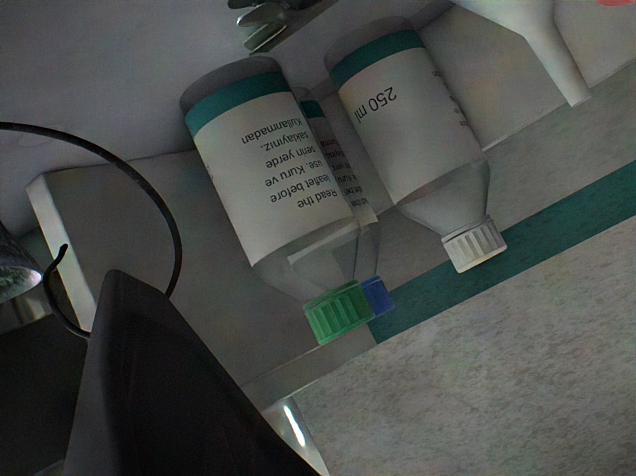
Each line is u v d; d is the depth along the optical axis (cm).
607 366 53.3
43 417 63.5
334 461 64.4
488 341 57.5
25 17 30.4
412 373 60.6
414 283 60.3
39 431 62.7
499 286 57.0
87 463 11.7
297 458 14.7
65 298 61.8
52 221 45.4
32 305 64.1
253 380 49.3
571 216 54.2
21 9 29.7
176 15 36.1
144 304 15.7
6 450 60.3
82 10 31.9
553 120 54.6
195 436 14.0
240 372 48.7
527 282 55.9
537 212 55.4
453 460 59.2
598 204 53.3
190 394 14.7
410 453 60.9
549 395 55.4
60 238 45.1
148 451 13.0
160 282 47.9
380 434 62.2
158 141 50.6
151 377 14.3
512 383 56.7
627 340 52.6
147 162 52.0
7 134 39.1
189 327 16.1
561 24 50.4
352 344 57.1
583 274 54.0
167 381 14.5
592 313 53.7
